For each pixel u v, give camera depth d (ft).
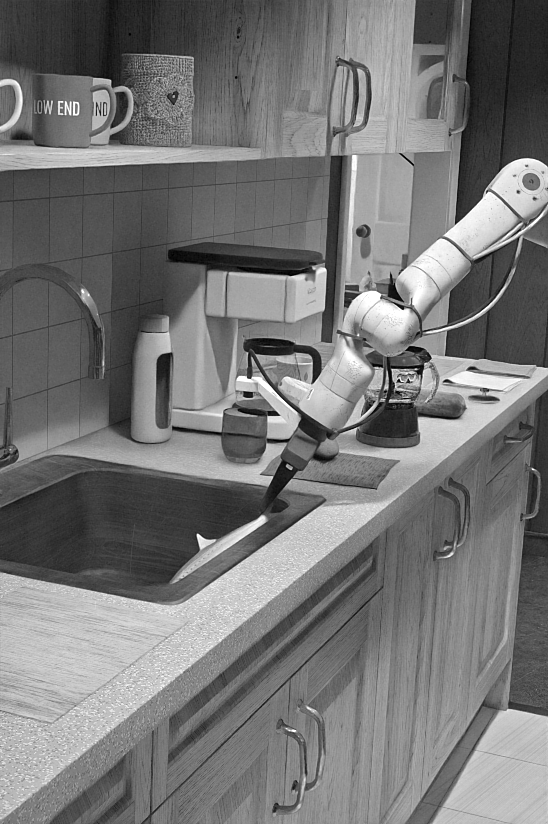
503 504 10.313
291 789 6.391
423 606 8.372
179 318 8.031
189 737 5.230
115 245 8.019
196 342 8.025
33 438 7.435
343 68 8.280
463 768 10.417
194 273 7.944
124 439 7.918
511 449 10.258
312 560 5.946
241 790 5.817
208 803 5.443
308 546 6.134
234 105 7.267
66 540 7.102
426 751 8.890
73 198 7.510
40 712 4.341
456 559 9.019
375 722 7.631
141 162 6.026
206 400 8.182
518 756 10.654
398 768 8.269
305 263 7.858
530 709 11.491
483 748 10.762
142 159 6.031
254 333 10.175
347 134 8.446
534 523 15.545
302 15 7.566
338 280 11.765
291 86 7.564
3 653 4.786
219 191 9.280
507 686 11.409
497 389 9.774
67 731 4.231
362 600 7.095
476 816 9.711
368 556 7.122
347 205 11.664
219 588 5.547
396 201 21.155
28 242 7.143
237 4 7.156
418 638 8.412
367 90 8.346
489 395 9.542
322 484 7.161
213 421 8.083
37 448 7.487
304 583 5.798
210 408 8.208
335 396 6.499
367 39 8.624
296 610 6.212
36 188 7.149
